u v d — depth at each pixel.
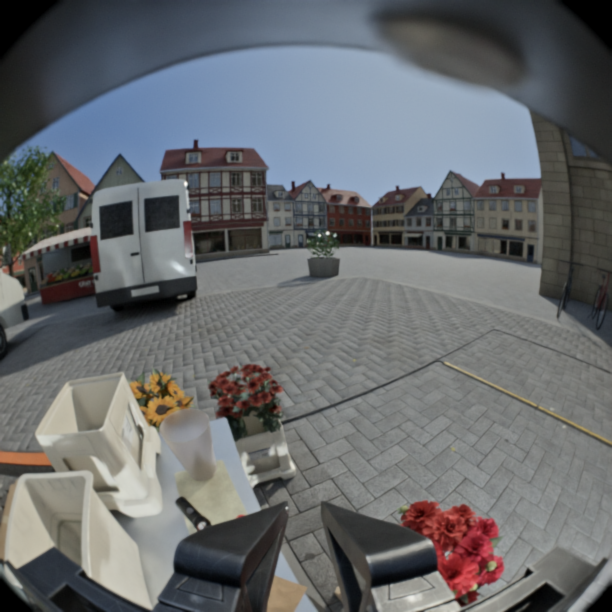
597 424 0.784
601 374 1.252
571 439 0.816
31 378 1.538
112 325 3.432
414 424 1.358
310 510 0.860
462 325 3.001
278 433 0.969
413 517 0.365
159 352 2.450
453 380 1.773
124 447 0.375
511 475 0.804
